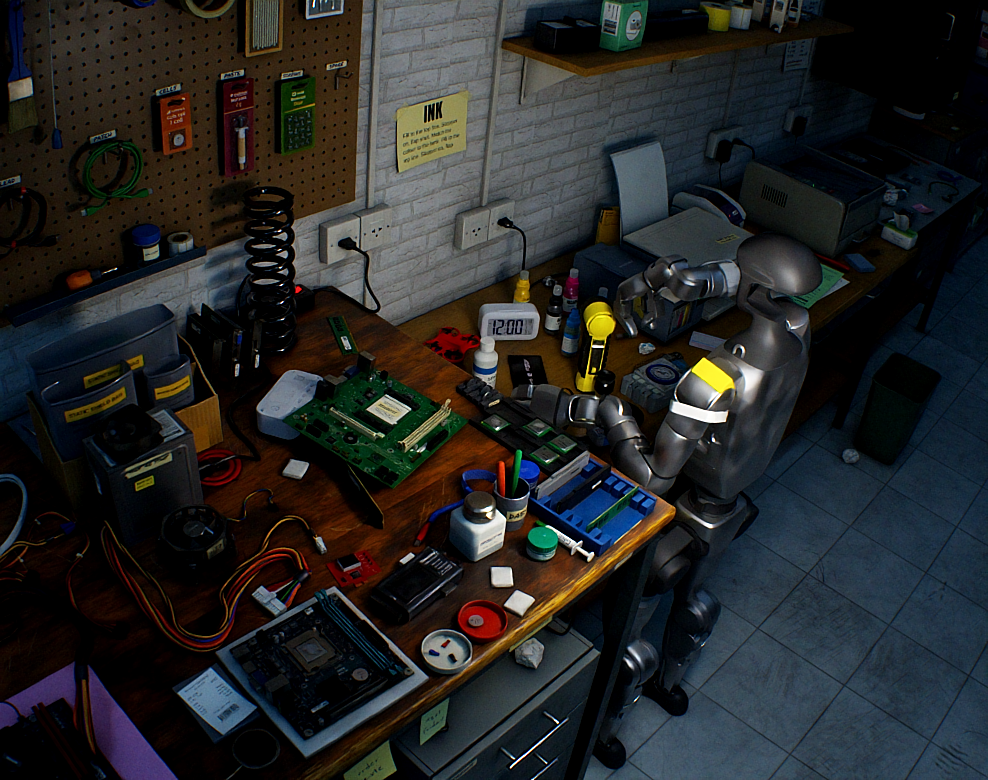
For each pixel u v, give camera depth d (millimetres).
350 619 1179
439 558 1277
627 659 1854
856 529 2825
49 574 1179
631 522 1398
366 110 1758
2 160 1214
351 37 1612
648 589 1764
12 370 1420
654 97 2485
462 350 2037
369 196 1866
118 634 1109
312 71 1586
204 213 1563
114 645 1101
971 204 4292
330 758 1016
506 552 1328
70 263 1398
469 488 1403
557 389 1699
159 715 1026
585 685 1644
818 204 2623
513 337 2112
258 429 1494
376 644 1143
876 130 3875
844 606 2544
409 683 1110
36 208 1301
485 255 2266
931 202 3228
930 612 2539
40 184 1287
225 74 1452
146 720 1017
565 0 2021
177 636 1112
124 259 1479
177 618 1155
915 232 2828
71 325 1478
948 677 2330
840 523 2843
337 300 1848
